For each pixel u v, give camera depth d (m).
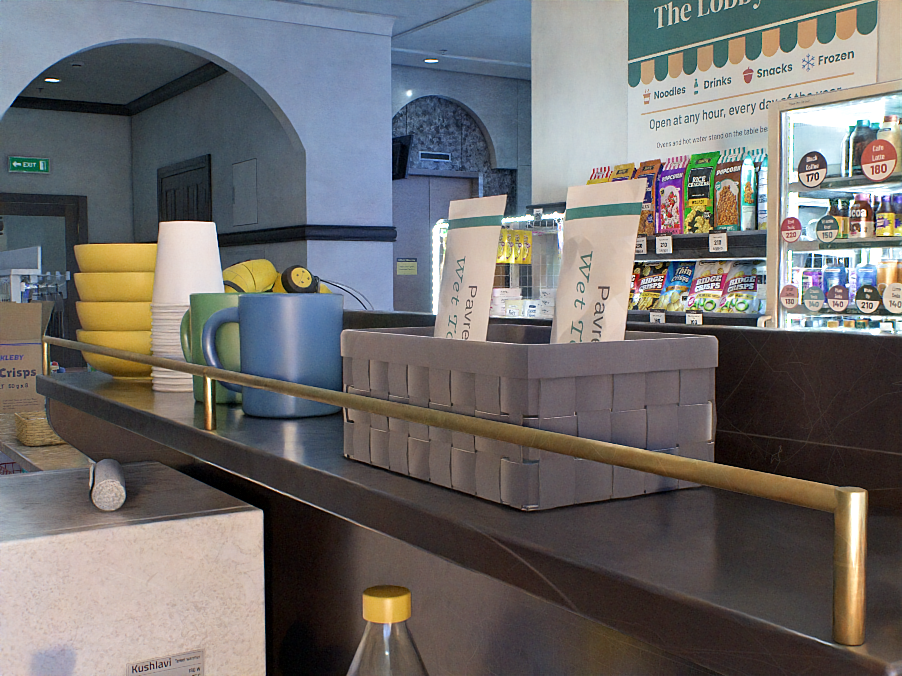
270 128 7.940
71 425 1.221
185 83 9.420
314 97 7.453
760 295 3.336
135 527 0.932
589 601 0.394
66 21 6.554
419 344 0.549
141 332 1.101
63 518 0.960
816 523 0.456
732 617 0.335
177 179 9.755
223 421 0.797
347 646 0.964
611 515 0.474
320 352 0.815
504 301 4.810
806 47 3.813
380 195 7.764
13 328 3.597
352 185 7.640
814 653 0.309
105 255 1.098
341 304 0.837
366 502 0.541
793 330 0.533
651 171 3.795
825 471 0.517
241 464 0.685
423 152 9.664
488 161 10.050
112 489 0.987
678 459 0.361
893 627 0.320
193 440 0.762
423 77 9.521
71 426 1.221
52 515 0.973
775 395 0.541
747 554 0.406
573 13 4.909
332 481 0.573
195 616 0.964
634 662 0.638
